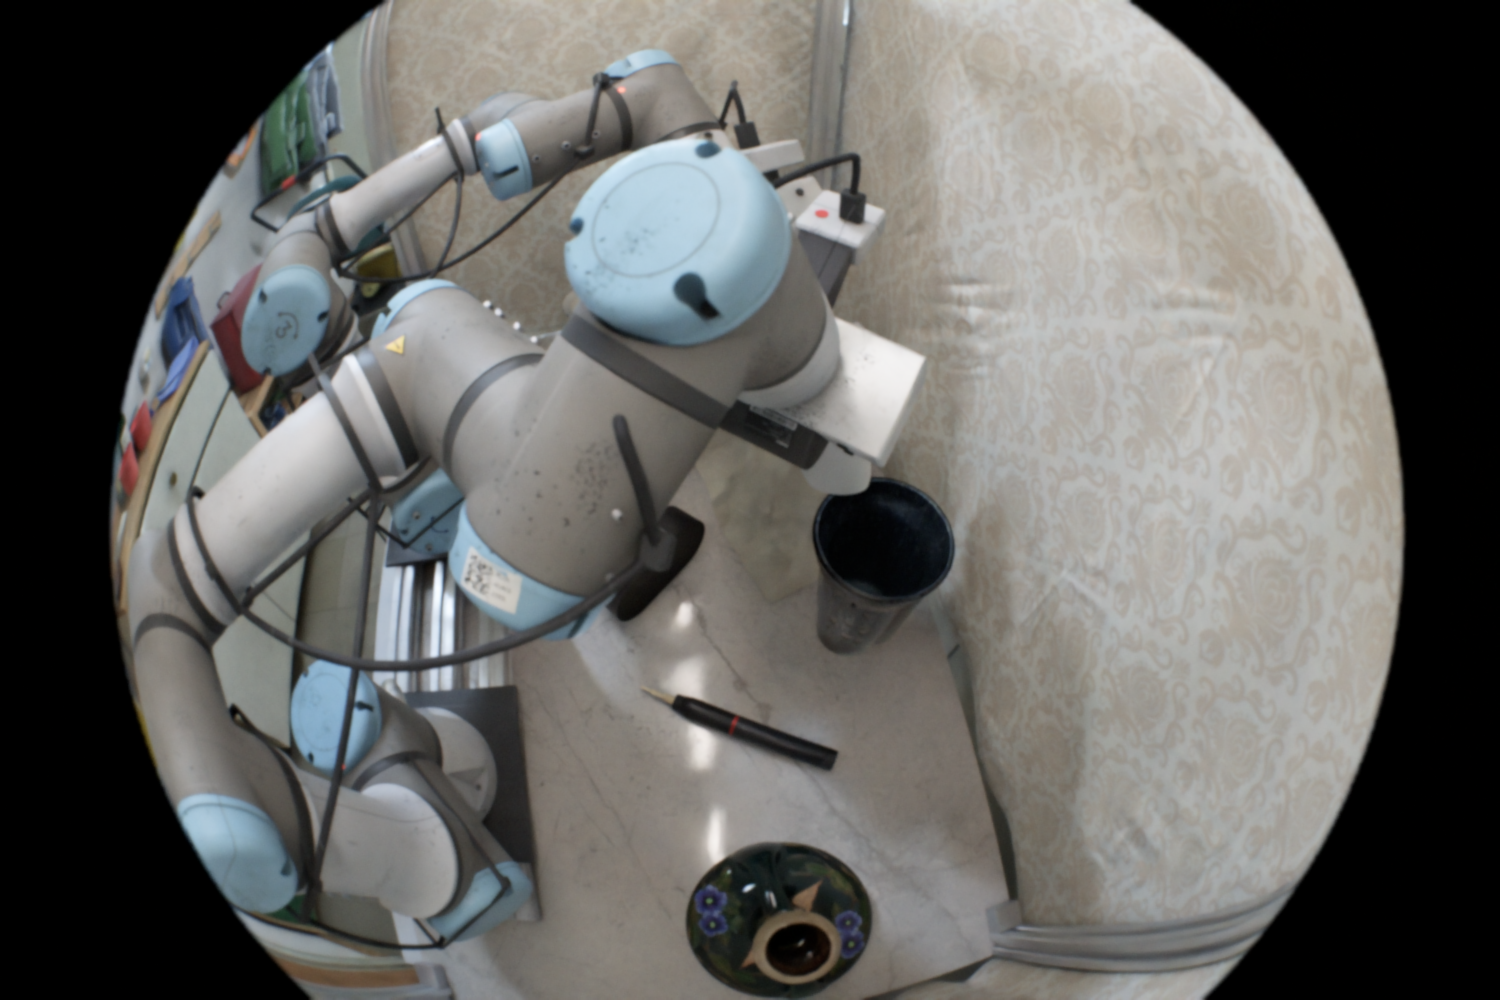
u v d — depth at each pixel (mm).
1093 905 316
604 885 461
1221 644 222
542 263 760
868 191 634
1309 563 153
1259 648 193
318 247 267
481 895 264
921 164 466
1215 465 223
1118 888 292
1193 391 235
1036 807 441
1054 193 306
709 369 167
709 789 522
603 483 169
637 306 141
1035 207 334
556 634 188
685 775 528
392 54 355
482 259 728
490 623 578
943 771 532
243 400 1156
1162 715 275
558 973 400
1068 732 378
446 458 191
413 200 338
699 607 626
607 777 523
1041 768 423
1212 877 189
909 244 543
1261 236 140
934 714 565
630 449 162
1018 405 422
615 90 292
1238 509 204
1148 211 218
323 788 182
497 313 237
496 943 409
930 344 541
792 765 537
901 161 515
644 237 139
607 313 145
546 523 169
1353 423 107
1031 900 422
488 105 319
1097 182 253
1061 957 294
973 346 481
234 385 1219
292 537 183
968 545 544
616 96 292
